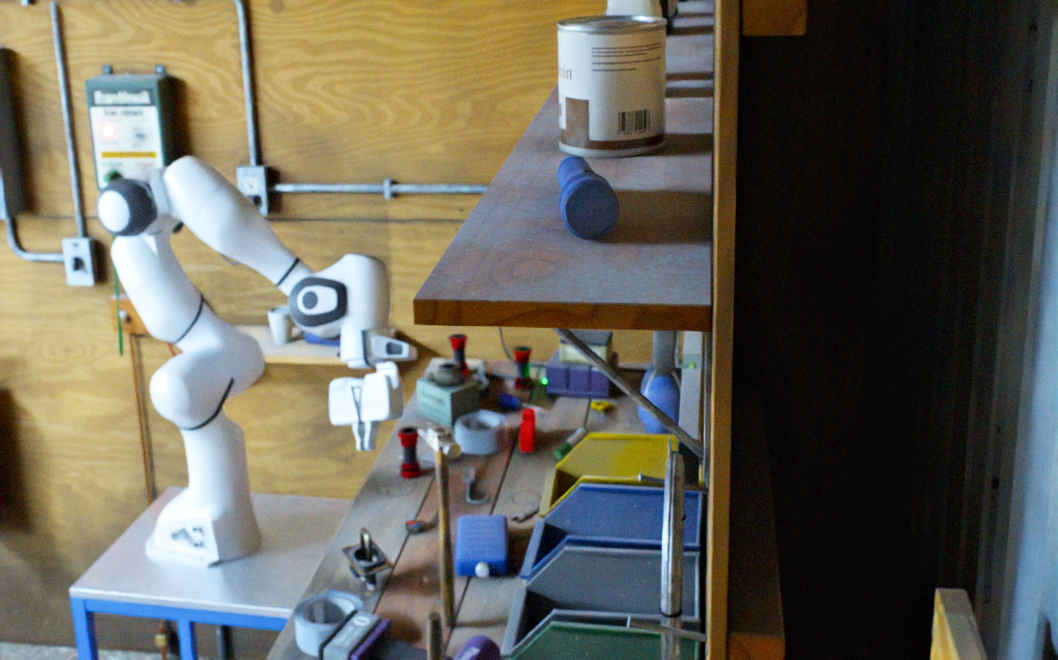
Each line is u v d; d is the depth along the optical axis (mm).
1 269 3463
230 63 3194
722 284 819
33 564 3711
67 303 3458
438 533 2412
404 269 3267
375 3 3090
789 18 767
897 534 1278
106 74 3250
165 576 2443
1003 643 872
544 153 1291
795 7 765
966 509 1003
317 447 3450
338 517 2638
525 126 3111
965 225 1025
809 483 1314
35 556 3702
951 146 1089
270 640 3646
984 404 932
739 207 1248
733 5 770
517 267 937
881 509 1327
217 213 2313
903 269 1352
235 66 3193
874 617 1212
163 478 3558
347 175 3223
